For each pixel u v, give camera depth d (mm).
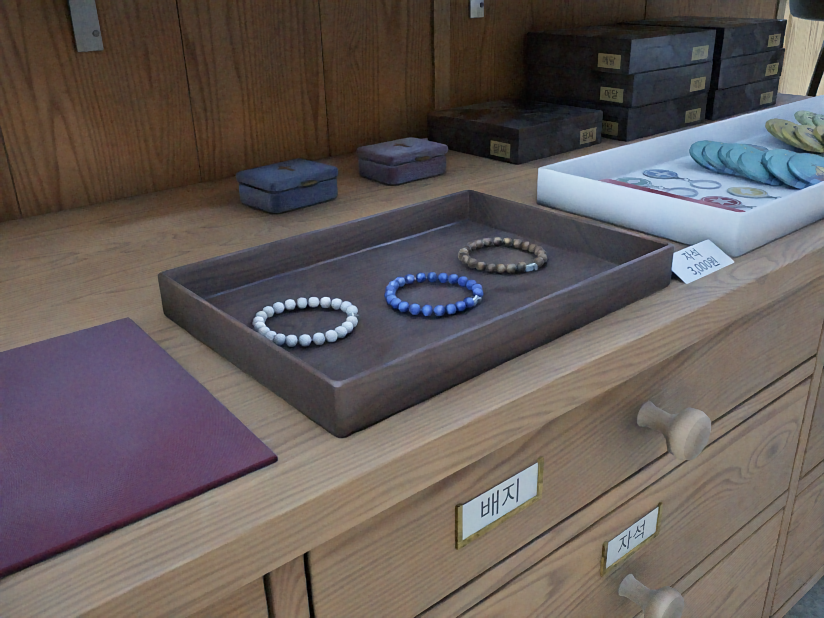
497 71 1048
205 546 305
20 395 409
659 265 514
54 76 702
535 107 957
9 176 703
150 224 690
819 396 739
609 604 583
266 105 845
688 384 557
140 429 376
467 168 847
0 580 290
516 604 496
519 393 406
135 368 433
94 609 278
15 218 717
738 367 603
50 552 300
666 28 1020
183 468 346
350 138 928
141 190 785
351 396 365
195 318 466
